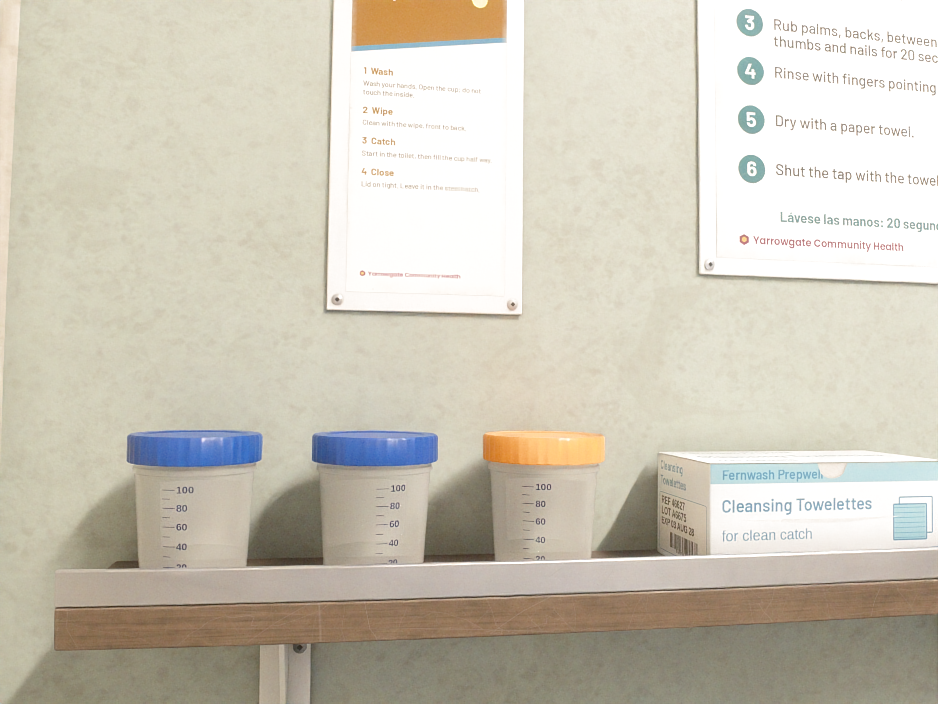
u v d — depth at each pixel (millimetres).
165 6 447
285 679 421
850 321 509
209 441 368
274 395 448
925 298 519
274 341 450
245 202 450
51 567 425
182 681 434
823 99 509
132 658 430
